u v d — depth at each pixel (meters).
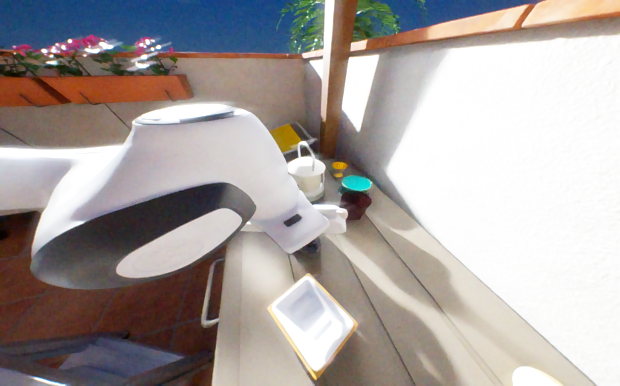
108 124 1.116
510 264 0.321
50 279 0.079
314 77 1.025
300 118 1.441
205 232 0.110
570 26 0.201
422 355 0.260
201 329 0.628
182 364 0.436
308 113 1.349
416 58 0.391
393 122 0.510
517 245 0.303
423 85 0.392
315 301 0.304
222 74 1.064
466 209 0.372
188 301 0.703
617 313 0.222
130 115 1.108
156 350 0.502
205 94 1.125
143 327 0.633
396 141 0.519
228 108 0.113
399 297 0.325
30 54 0.680
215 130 0.097
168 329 0.628
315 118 1.213
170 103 1.113
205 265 0.830
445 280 0.351
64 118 1.032
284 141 1.118
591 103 0.202
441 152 0.392
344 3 0.443
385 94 0.511
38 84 0.788
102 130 1.133
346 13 0.460
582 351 0.261
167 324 0.641
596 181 0.212
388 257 0.394
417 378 0.241
